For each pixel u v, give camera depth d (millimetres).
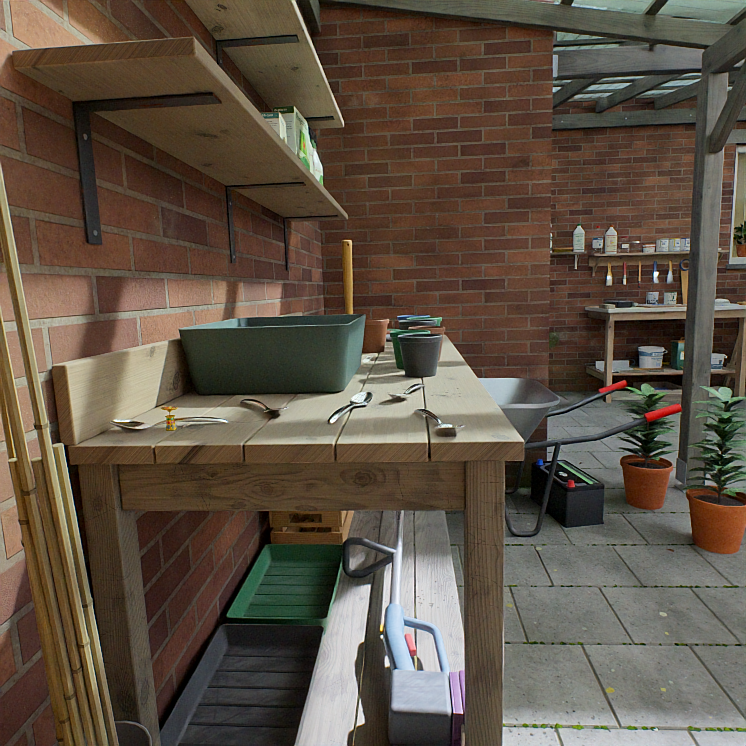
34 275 615
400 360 1172
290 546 1443
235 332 903
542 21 2349
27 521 462
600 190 4809
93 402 684
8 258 397
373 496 653
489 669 665
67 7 683
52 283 646
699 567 1911
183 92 671
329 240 2603
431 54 2443
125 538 686
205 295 1129
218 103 702
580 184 4813
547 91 2434
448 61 2443
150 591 867
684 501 2483
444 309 2616
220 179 1191
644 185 4778
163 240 941
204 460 638
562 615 1663
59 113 664
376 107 2495
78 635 506
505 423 687
